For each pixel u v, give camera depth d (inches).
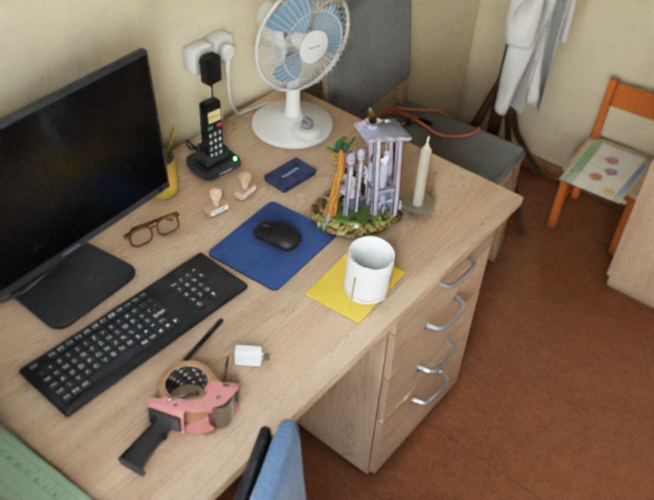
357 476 86.92
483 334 102.63
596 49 113.08
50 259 60.85
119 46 69.96
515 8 95.96
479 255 79.31
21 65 63.23
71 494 50.93
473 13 121.11
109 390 57.76
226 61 78.34
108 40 68.73
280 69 73.86
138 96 61.76
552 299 107.73
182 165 77.52
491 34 122.55
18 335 61.20
